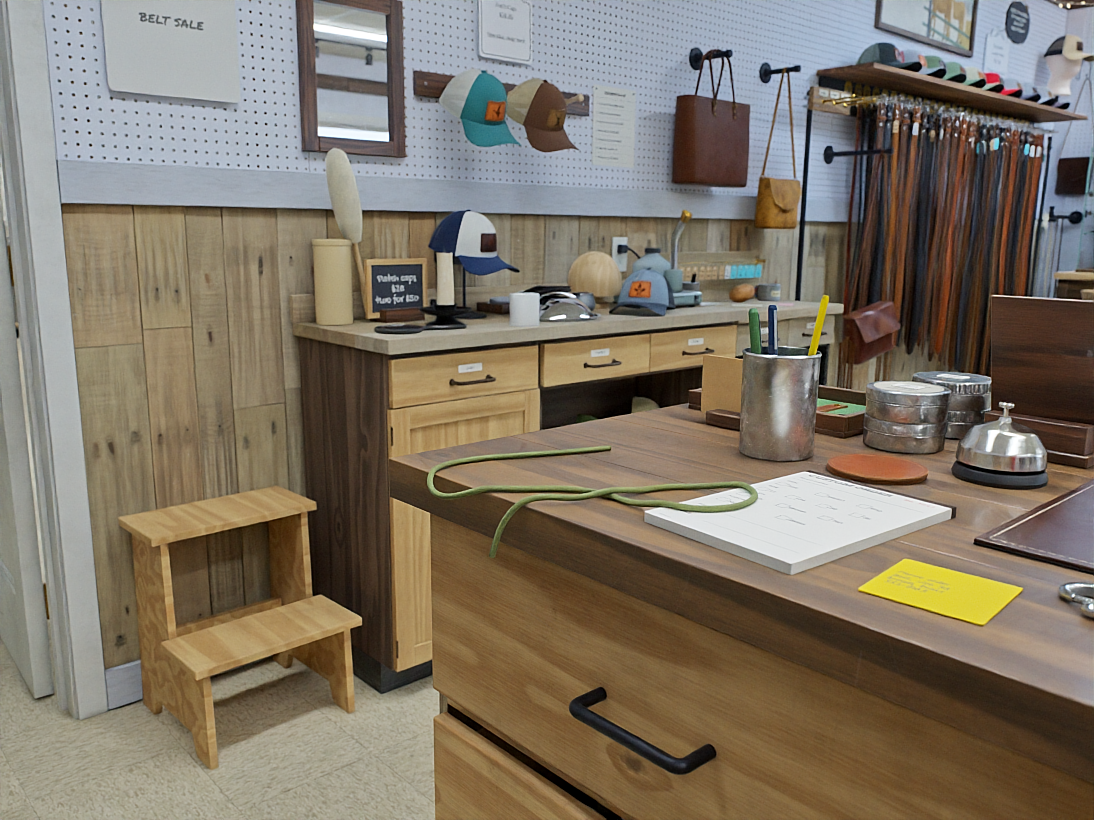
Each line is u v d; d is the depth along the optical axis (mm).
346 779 1918
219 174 2149
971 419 996
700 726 660
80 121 1953
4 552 2353
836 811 581
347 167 2203
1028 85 4713
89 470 2076
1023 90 4598
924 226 4327
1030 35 5016
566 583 751
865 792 564
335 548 2342
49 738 2060
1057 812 478
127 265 2062
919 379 1017
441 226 2459
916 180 4155
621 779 731
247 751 2016
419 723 2137
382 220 2485
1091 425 889
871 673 526
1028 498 781
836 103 3436
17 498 2120
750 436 909
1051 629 523
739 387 1052
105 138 1991
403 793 1872
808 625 555
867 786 562
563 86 2838
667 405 3134
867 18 3914
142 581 2099
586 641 742
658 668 684
